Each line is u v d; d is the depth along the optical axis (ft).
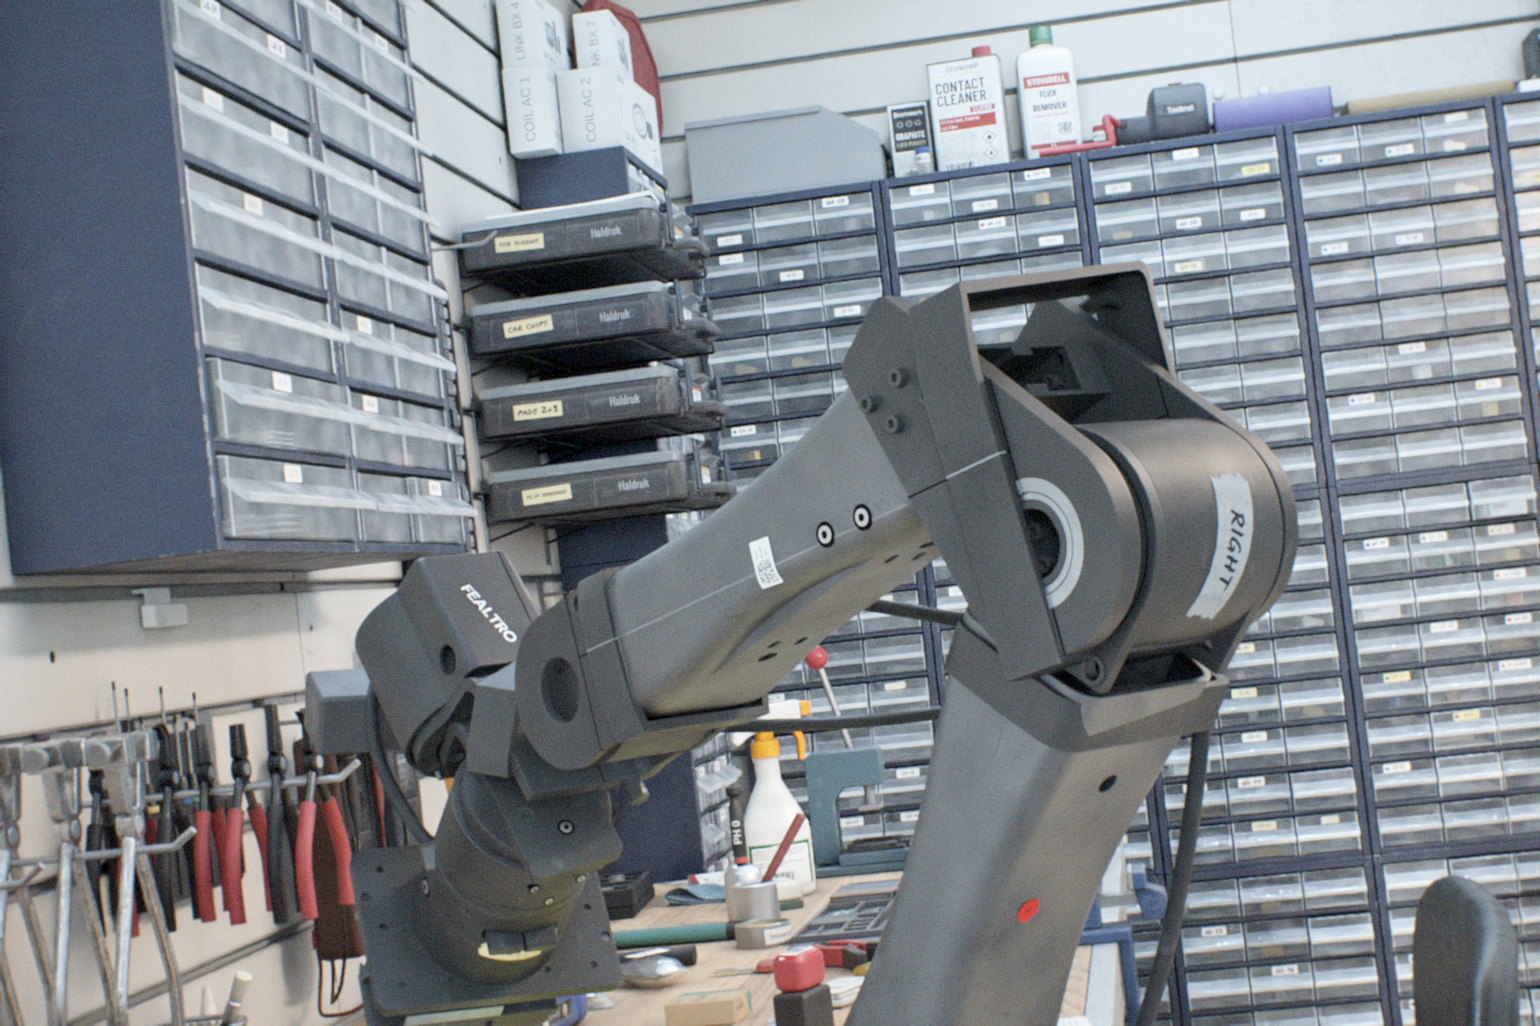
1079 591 2.203
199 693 6.530
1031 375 2.495
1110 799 2.399
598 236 9.506
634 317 9.473
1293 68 12.647
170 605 6.304
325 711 3.277
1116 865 9.171
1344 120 12.122
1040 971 2.499
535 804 3.033
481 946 3.163
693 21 13.108
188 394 5.465
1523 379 11.972
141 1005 5.942
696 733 2.936
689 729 2.845
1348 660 12.103
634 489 9.463
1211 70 12.707
